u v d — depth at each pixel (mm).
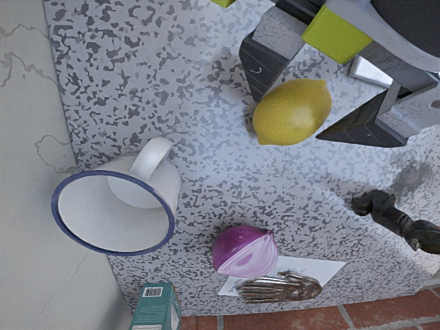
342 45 63
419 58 54
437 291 384
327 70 159
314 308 359
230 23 139
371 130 96
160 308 230
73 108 160
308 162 199
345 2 51
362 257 279
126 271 257
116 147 179
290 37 75
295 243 251
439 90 65
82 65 145
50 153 152
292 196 216
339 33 60
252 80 116
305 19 74
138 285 273
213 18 136
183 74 155
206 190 206
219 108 170
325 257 270
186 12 133
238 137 183
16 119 118
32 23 120
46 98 143
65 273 166
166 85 158
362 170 207
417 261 301
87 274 202
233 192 209
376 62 72
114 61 146
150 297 247
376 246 270
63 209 125
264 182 206
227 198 212
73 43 137
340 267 285
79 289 185
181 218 220
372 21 51
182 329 315
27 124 128
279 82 162
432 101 71
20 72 117
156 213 195
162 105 165
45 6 123
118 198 200
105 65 146
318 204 224
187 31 140
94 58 143
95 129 170
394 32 51
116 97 159
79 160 182
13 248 117
